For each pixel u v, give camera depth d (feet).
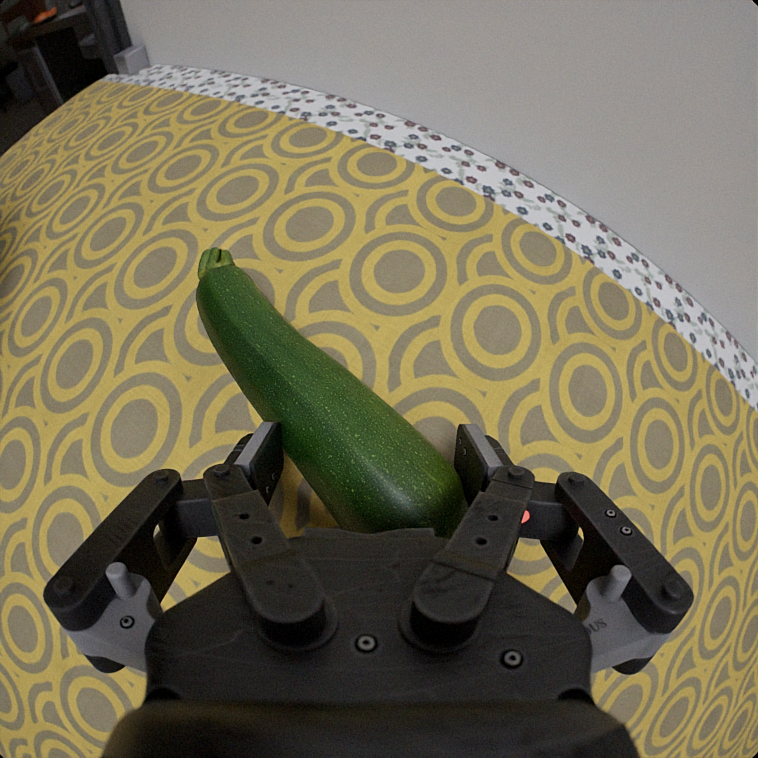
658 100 0.483
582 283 0.762
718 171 0.504
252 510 0.251
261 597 0.164
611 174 0.719
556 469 0.605
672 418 0.665
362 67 0.826
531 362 0.674
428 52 0.699
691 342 0.754
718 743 0.341
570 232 0.824
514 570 0.538
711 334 0.778
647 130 0.560
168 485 0.296
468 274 0.731
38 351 0.586
